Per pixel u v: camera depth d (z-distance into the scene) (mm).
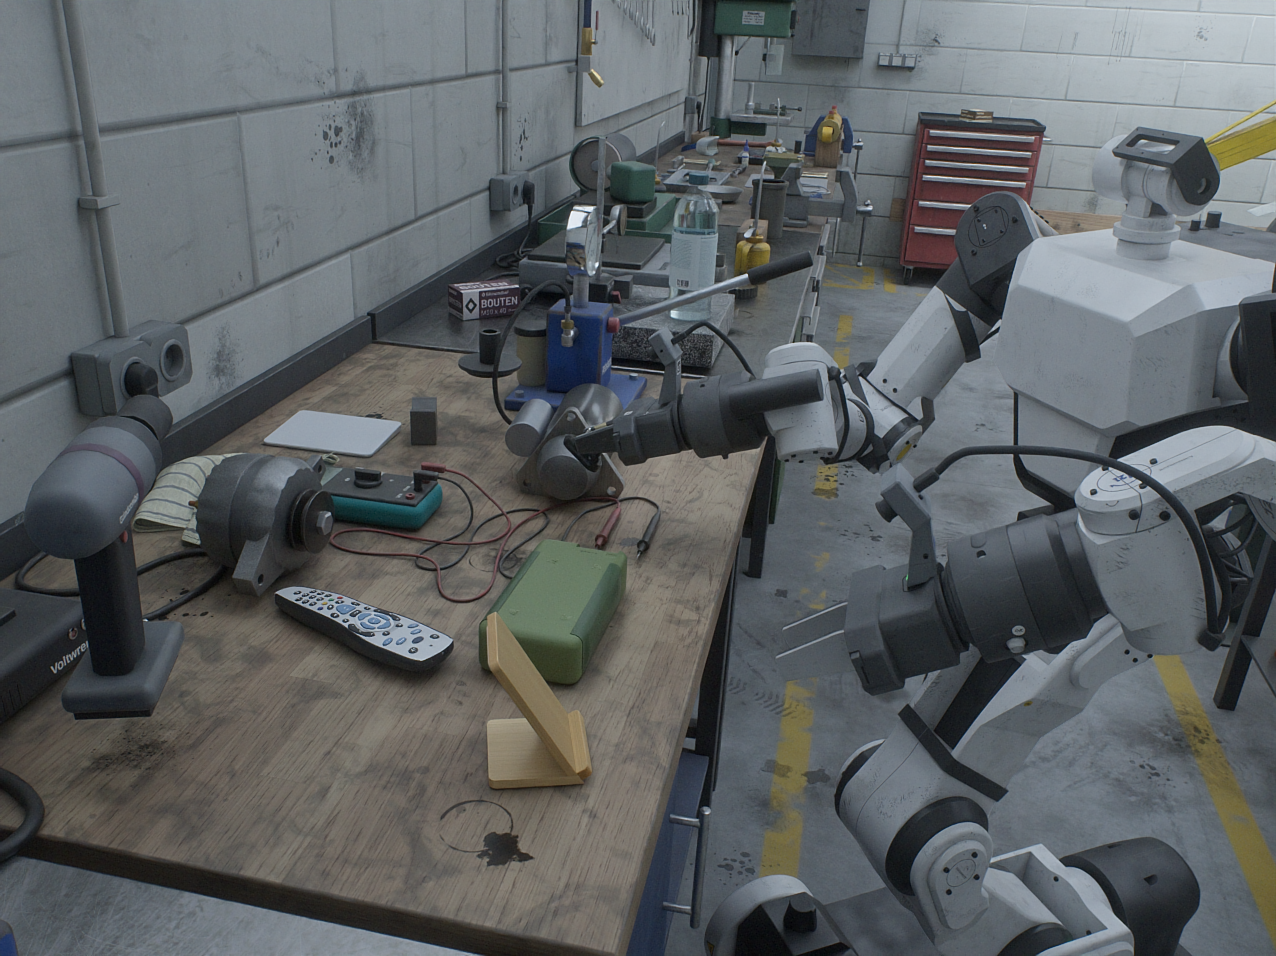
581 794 862
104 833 799
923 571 742
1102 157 1114
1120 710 2553
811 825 2145
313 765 879
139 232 1298
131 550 819
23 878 756
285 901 766
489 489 1385
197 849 788
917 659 732
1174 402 1044
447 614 1102
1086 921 1532
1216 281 1028
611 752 912
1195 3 5971
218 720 927
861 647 725
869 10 6330
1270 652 2423
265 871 772
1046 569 692
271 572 1105
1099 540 682
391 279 2031
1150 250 1095
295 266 1673
